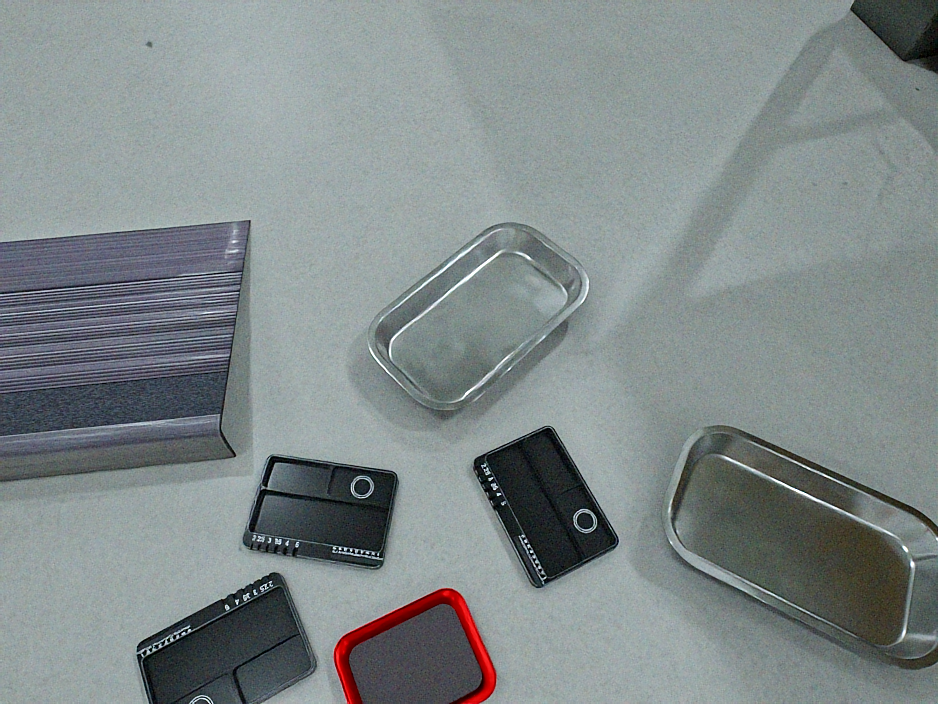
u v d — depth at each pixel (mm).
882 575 545
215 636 529
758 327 691
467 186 795
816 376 660
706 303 707
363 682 512
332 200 782
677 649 528
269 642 527
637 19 978
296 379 656
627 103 877
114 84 895
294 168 810
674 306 704
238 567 560
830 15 987
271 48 937
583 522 578
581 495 591
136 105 872
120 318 662
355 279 721
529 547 560
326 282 719
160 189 791
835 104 880
